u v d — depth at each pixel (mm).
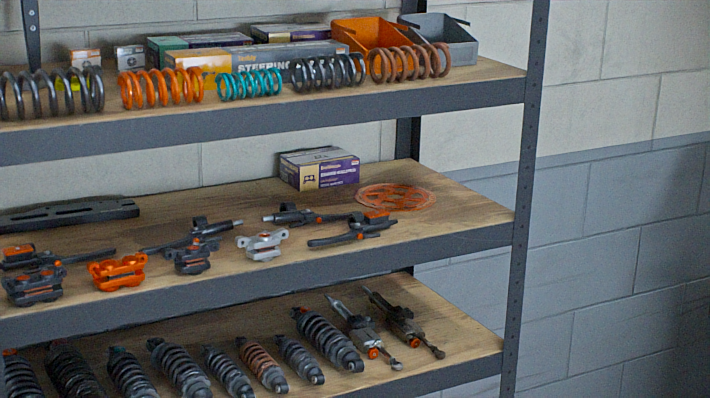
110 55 1781
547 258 2479
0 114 1365
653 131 2525
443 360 1863
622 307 2676
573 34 2296
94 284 1485
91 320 1461
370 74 1643
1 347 1404
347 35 1721
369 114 1587
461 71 1739
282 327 1973
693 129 2596
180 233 1710
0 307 1425
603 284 2610
